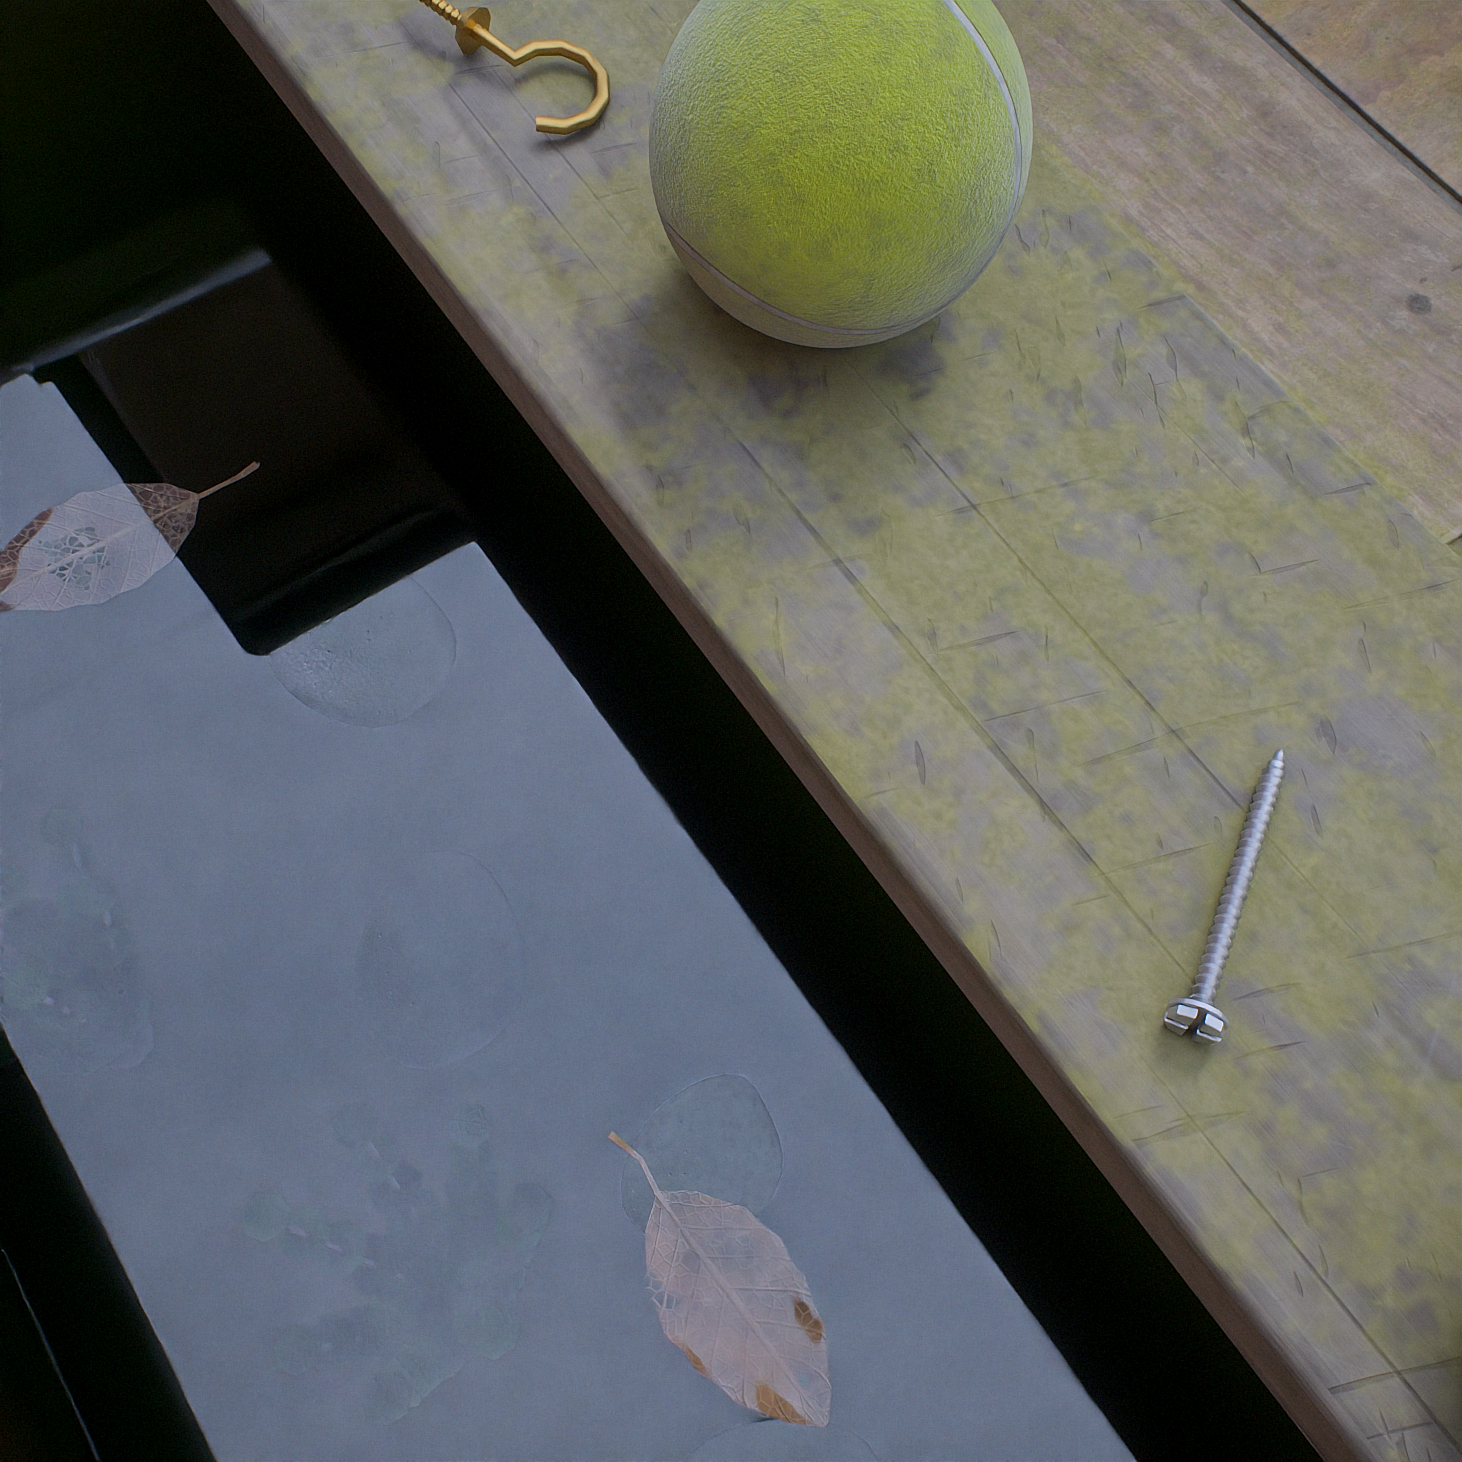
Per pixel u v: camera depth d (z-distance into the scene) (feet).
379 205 1.154
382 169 1.136
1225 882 0.916
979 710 0.962
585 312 1.085
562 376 1.064
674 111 0.934
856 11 0.888
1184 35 3.610
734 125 0.903
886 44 0.886
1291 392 3.237
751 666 0.982
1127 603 0.987
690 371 1.064
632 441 1.043
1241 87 3.548
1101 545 1.006
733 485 1.029
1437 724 0.954
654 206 1.120
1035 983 0.894
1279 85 3.547
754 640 0.983
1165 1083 0.869
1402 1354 0.819
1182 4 3.645
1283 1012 0.887
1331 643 0.973
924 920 0.943
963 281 0.968
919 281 0.942
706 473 1.033
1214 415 1.043
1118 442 1.034
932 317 0.998
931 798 0.939
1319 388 3.239
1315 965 0.897
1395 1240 0.840
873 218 0.905
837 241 0.912
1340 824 0.930
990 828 0.929
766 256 0.928
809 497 1.024
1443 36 3.587
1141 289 1.084
